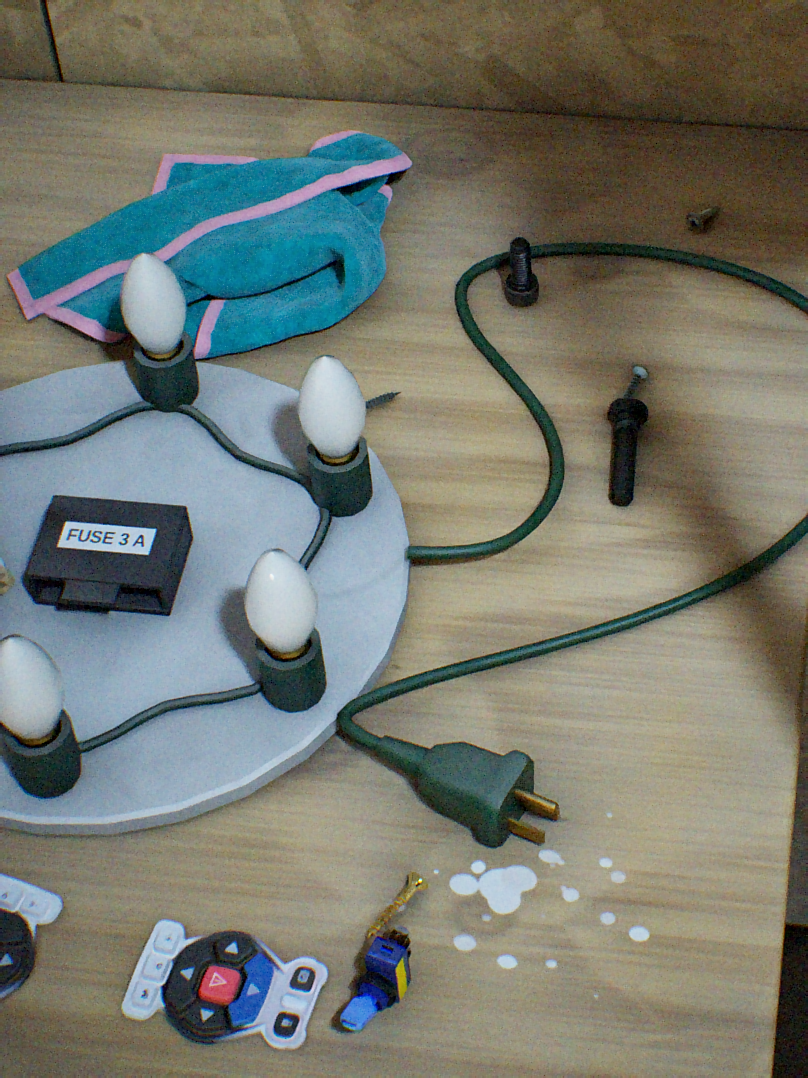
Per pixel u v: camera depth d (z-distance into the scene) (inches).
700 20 49.71
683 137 51.21
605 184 50.36
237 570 43.48
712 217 49.62
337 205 48.64
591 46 50.55
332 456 43.18
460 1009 38.24
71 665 42.24
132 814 40.26
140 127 52.00
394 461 45.66
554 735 41.53
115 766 40.85
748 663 42.37
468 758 40.05
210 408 46.03
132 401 46.22
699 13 49.59
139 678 42.01
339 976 38.69
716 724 41.57
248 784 40.67
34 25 52.17
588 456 45.57
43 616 42.96
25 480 45.02
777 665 42.32
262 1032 38.01
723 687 42.06
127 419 45.92
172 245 48.85
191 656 42.28
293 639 40.00
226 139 51.66
